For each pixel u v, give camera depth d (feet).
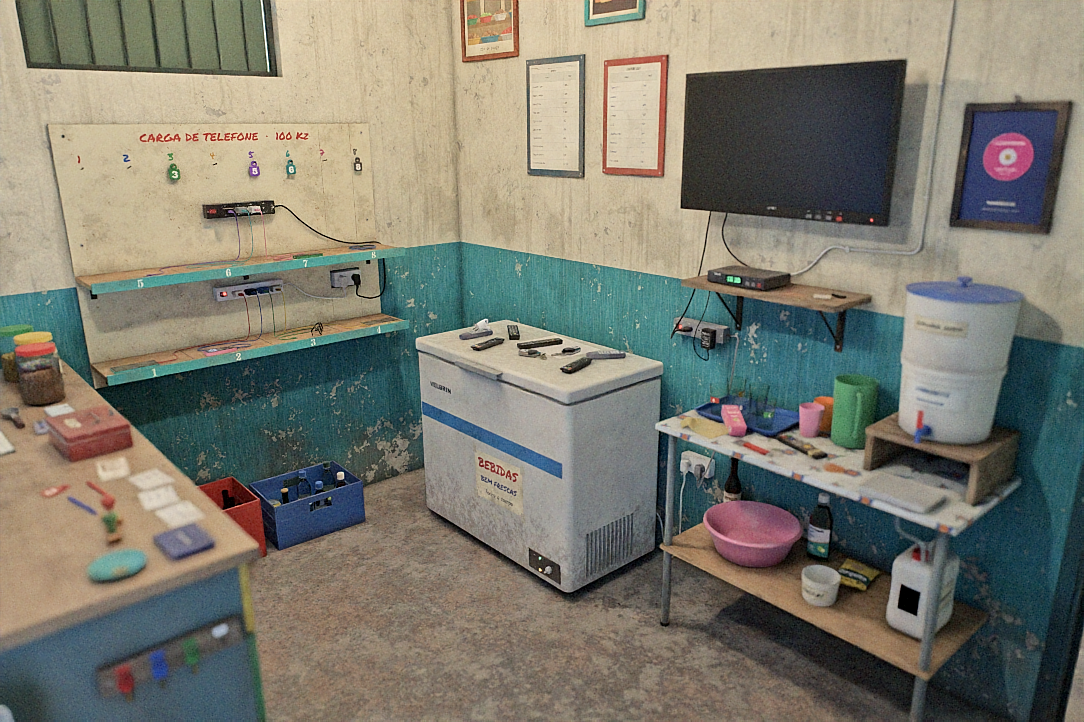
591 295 10.893
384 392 12.650
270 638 8.983
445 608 9.517
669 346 9.998
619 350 10.058
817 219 7.743
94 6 9.204
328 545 10.980
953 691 8.015
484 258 12.584
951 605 7.358
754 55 8.318
